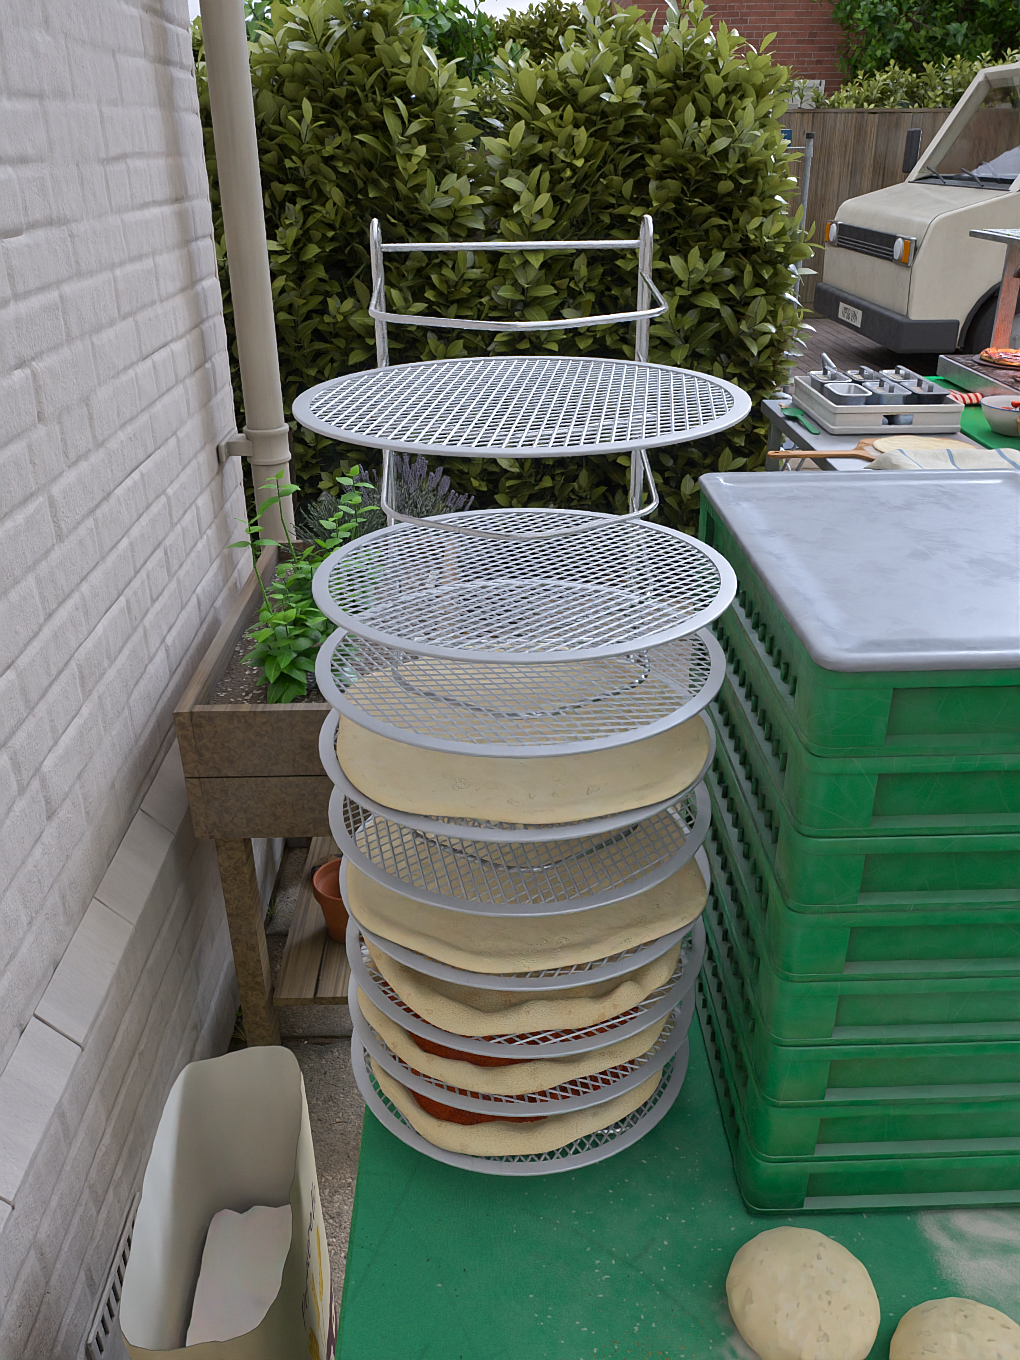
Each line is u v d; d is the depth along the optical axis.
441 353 3.744
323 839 2.248
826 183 9.772
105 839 1.538
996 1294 0.793
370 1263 0.825
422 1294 0.802
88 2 1.519
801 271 3.743
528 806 0.715
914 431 3.136
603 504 4.185
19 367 1.293
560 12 14.920
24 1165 1.146
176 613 1.910
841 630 0.679
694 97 3.602
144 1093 1.537
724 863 0.943
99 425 1.544
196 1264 1.309
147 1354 0.960
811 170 9.728
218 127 1.981
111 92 1.612
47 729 1.348
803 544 0.824
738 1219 0.855
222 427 2.256
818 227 9.941
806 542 0.828
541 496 4.107
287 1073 1.287
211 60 1.932
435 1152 0.851
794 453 2.918
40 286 1.349
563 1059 0.843
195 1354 0.959
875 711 0.650
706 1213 0.860
